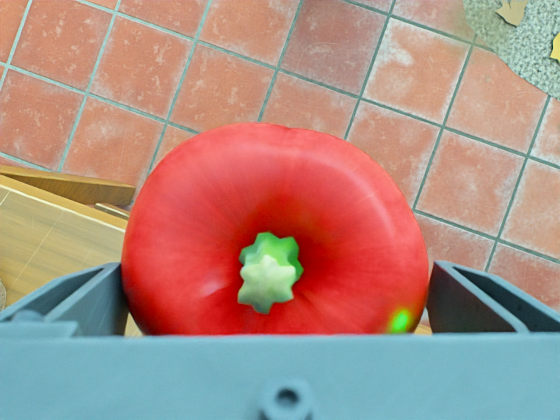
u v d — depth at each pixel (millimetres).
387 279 98
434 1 1002
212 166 104
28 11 1031
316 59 1010
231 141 106
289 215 108
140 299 102
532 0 995
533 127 994
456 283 102
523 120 995
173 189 103
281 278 88
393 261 99
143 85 1022
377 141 1005
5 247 265
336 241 104
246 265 92
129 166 1022
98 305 99
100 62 1025
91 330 95
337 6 1009
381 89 1005
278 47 1013
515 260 994
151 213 104
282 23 1013
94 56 1026
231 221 107
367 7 1008
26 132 1030
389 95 1005
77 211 267
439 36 1002
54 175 712
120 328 112
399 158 1003
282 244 106
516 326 77
